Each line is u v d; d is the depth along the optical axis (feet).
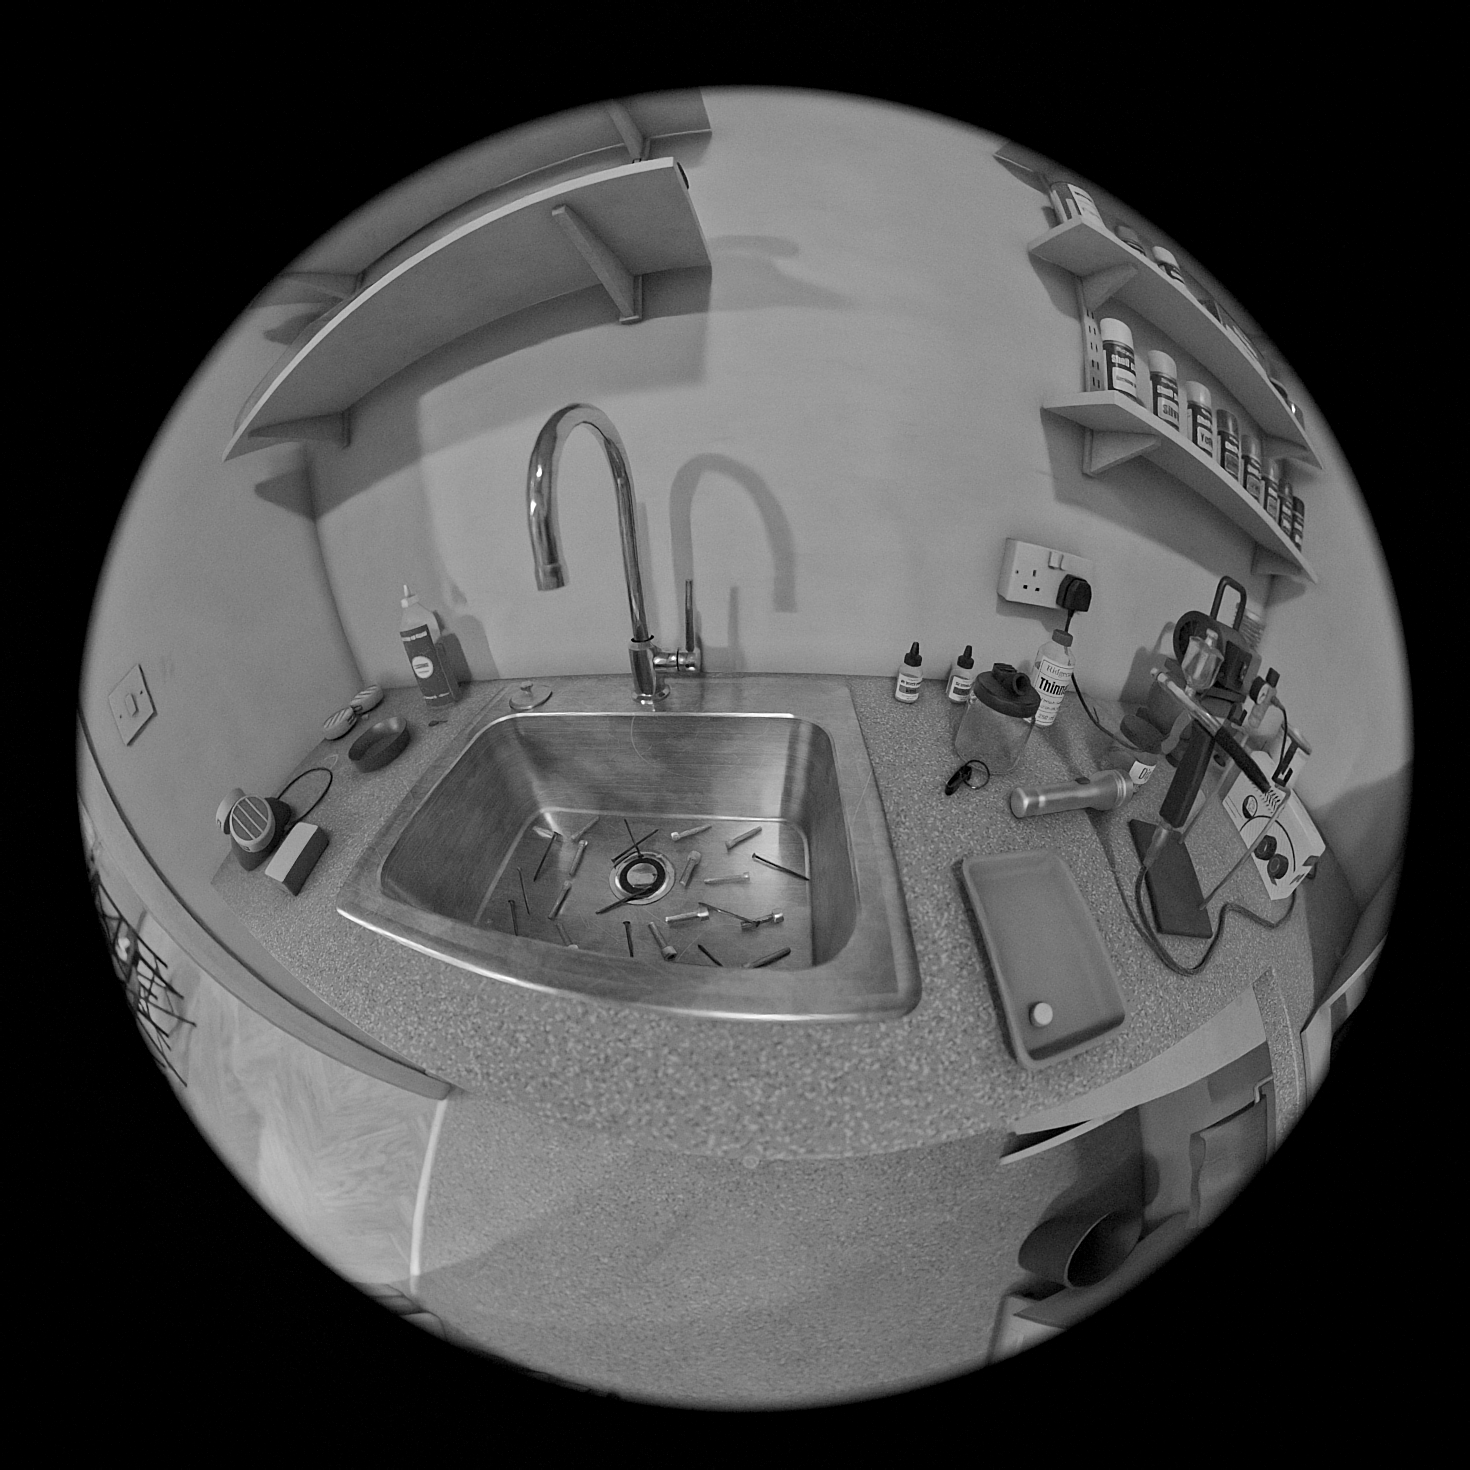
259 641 1.103
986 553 1.480
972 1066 0.576
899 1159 1.950
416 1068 1.952
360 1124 1.438
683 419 1.250
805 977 0.785
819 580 1.650
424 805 1.226
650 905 1.550
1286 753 0.893
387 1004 0.620
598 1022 0.699
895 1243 1.265
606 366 1.085
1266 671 1.205
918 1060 0.611
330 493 1.221
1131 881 0.855
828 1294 0.904
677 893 1.599
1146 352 0.542
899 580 1.613
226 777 0.911
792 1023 0.708
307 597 1.427
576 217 0.319
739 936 1.439
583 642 1.886
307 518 1.228
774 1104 0.568
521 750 1.783
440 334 0.732
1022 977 0.709
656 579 1.685
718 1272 1.163
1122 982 0.620
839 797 1.266
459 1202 1.233
